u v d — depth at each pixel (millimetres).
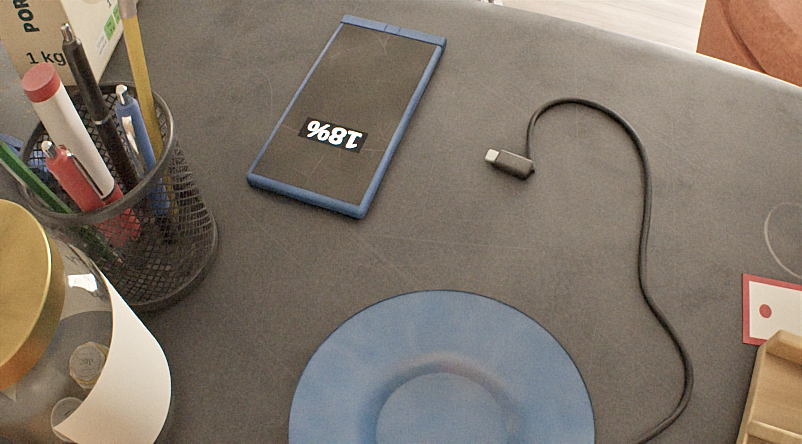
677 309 349
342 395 313
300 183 384
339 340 326
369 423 310
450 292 339
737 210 384
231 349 340
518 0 1844
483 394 322
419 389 324
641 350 337
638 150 408
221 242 374
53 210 293
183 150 410
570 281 360
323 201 379
